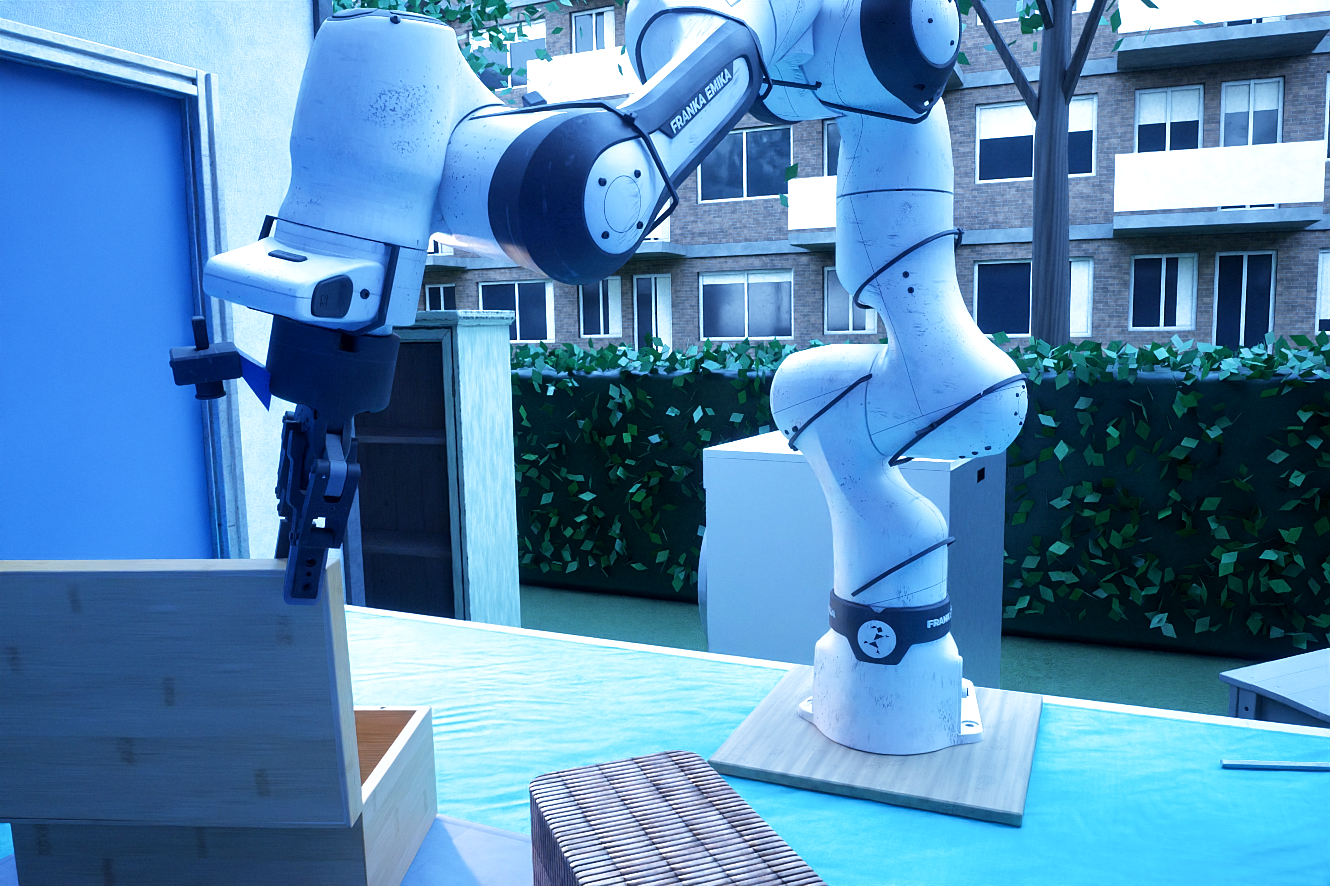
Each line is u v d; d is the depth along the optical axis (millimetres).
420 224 569
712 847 592
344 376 560
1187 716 1025
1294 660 1931
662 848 594
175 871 663
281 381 560
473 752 971
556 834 612
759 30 713
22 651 617
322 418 561
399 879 731
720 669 1195
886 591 915
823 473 946
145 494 1419
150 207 1409
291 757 626
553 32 13765
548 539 4244
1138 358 3306
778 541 2349
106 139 1340
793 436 967
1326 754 917
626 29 727
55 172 1275
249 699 619
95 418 1342
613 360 4047
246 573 603
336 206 535
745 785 890
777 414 976
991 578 2543
